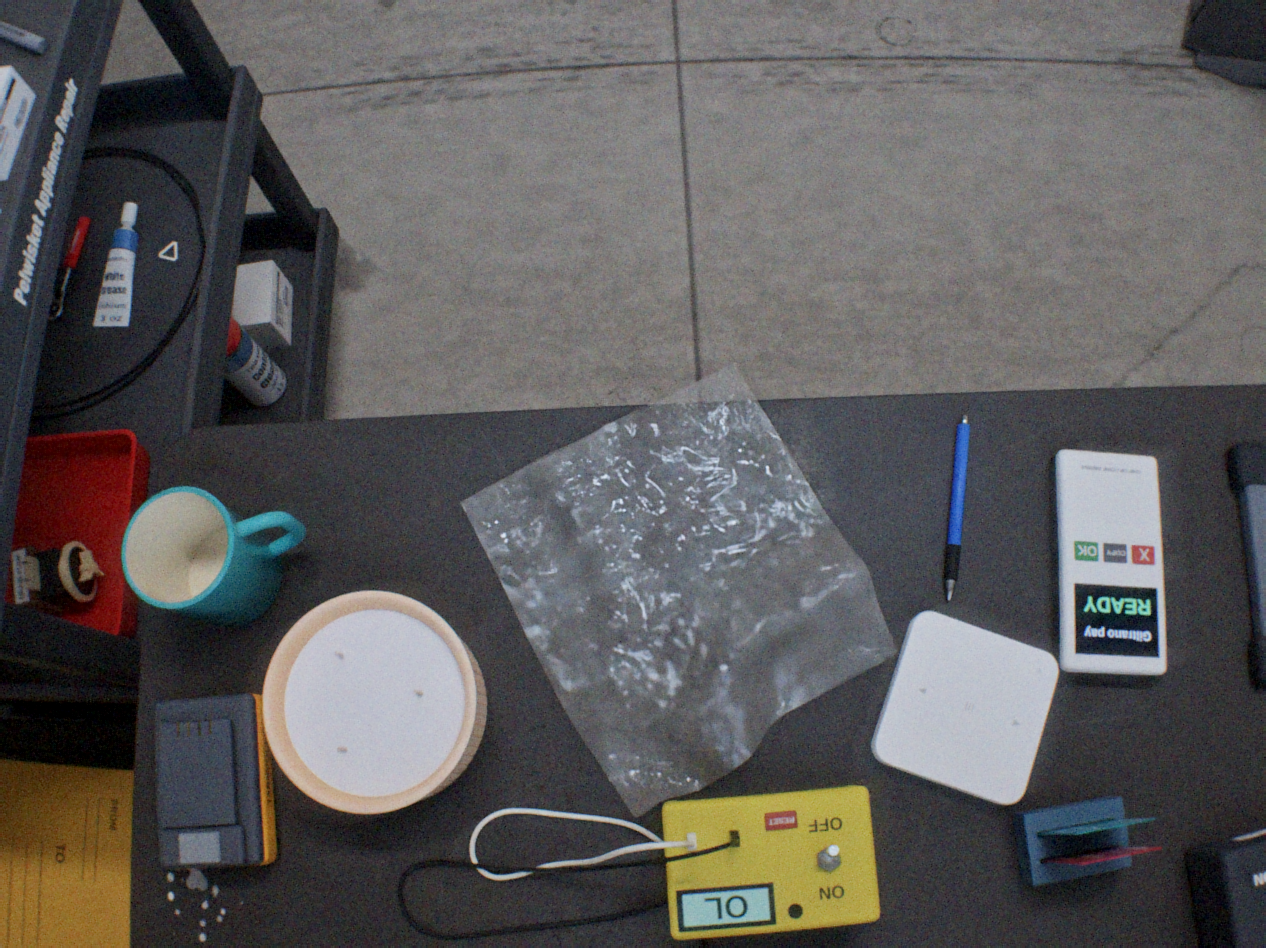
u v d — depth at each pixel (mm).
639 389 1532
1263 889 557
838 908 572
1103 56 1708
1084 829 567
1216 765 637
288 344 1422
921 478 707
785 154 1654
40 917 981
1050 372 1520
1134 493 672
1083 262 1577
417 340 1571
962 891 621
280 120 1716
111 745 1076
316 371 1390
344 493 718
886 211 1614
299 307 1446
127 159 1146
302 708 615
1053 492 692
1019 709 636
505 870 626
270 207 1659
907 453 713
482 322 1576
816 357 1539
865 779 646
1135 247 1583
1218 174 1625
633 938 620
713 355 1545
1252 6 1536
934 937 613
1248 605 669
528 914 627
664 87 1704
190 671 682
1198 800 630
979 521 696
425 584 696
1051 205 1611
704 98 1694
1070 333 1539
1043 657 646
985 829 632
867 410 724
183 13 978
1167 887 614
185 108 1165
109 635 825
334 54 1758
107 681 866
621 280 1590
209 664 683
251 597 656
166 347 1063
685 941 619
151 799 655
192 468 728
